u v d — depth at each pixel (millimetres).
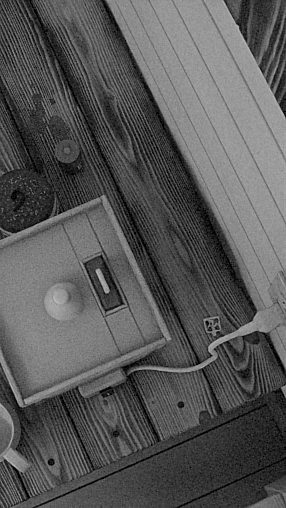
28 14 1416
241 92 864
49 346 1206
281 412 1425
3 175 1288
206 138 1133
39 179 1286
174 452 1550
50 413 1300
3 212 1279
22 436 1295
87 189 1360
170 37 1071
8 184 1286
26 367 1202
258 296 1268
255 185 983
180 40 1025
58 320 1213
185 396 1301
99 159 1369
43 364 1202
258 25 643
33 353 1205
